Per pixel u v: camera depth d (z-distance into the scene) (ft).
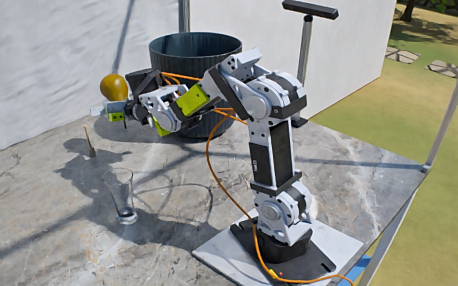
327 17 3.282
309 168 3.454
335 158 3.596
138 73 2.560
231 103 2.003
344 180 3.304
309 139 3.883
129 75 2.567
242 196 3.111
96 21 3.797
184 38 3.842
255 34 6.197
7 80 3.363
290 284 2.285
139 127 4.037
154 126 2.677
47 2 3.296
